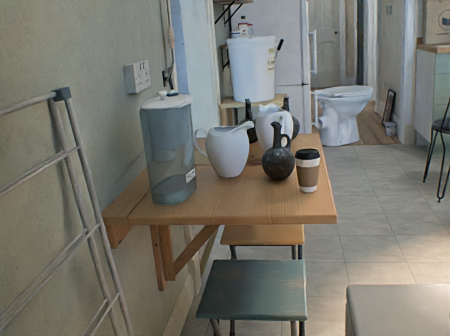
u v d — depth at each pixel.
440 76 3.474
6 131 0.786
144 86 1.429
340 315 1.876
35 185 0.873
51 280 0.919
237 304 1.243
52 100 0.920
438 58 3.436
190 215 1.101
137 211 1.151
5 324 0.672
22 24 0.837
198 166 1.480
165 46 1.778
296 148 1.595
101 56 1.192
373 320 0.512
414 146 4.128
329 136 4.301
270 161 1.254
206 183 1.315
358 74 7.374
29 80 0.859
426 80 3.704
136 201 1.219
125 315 1.086
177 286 1.878
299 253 1.797
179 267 1.597
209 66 2.769
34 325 0.851
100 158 1.173
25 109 0.845
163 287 1.611
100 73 1.184
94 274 1.118
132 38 1.427
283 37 3.540
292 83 3.639
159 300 1.632
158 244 1.569
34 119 0.875
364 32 6.427
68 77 1.013
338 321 1.840
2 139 0.775
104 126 1.203
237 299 1.266
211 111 2.854
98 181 1.157
